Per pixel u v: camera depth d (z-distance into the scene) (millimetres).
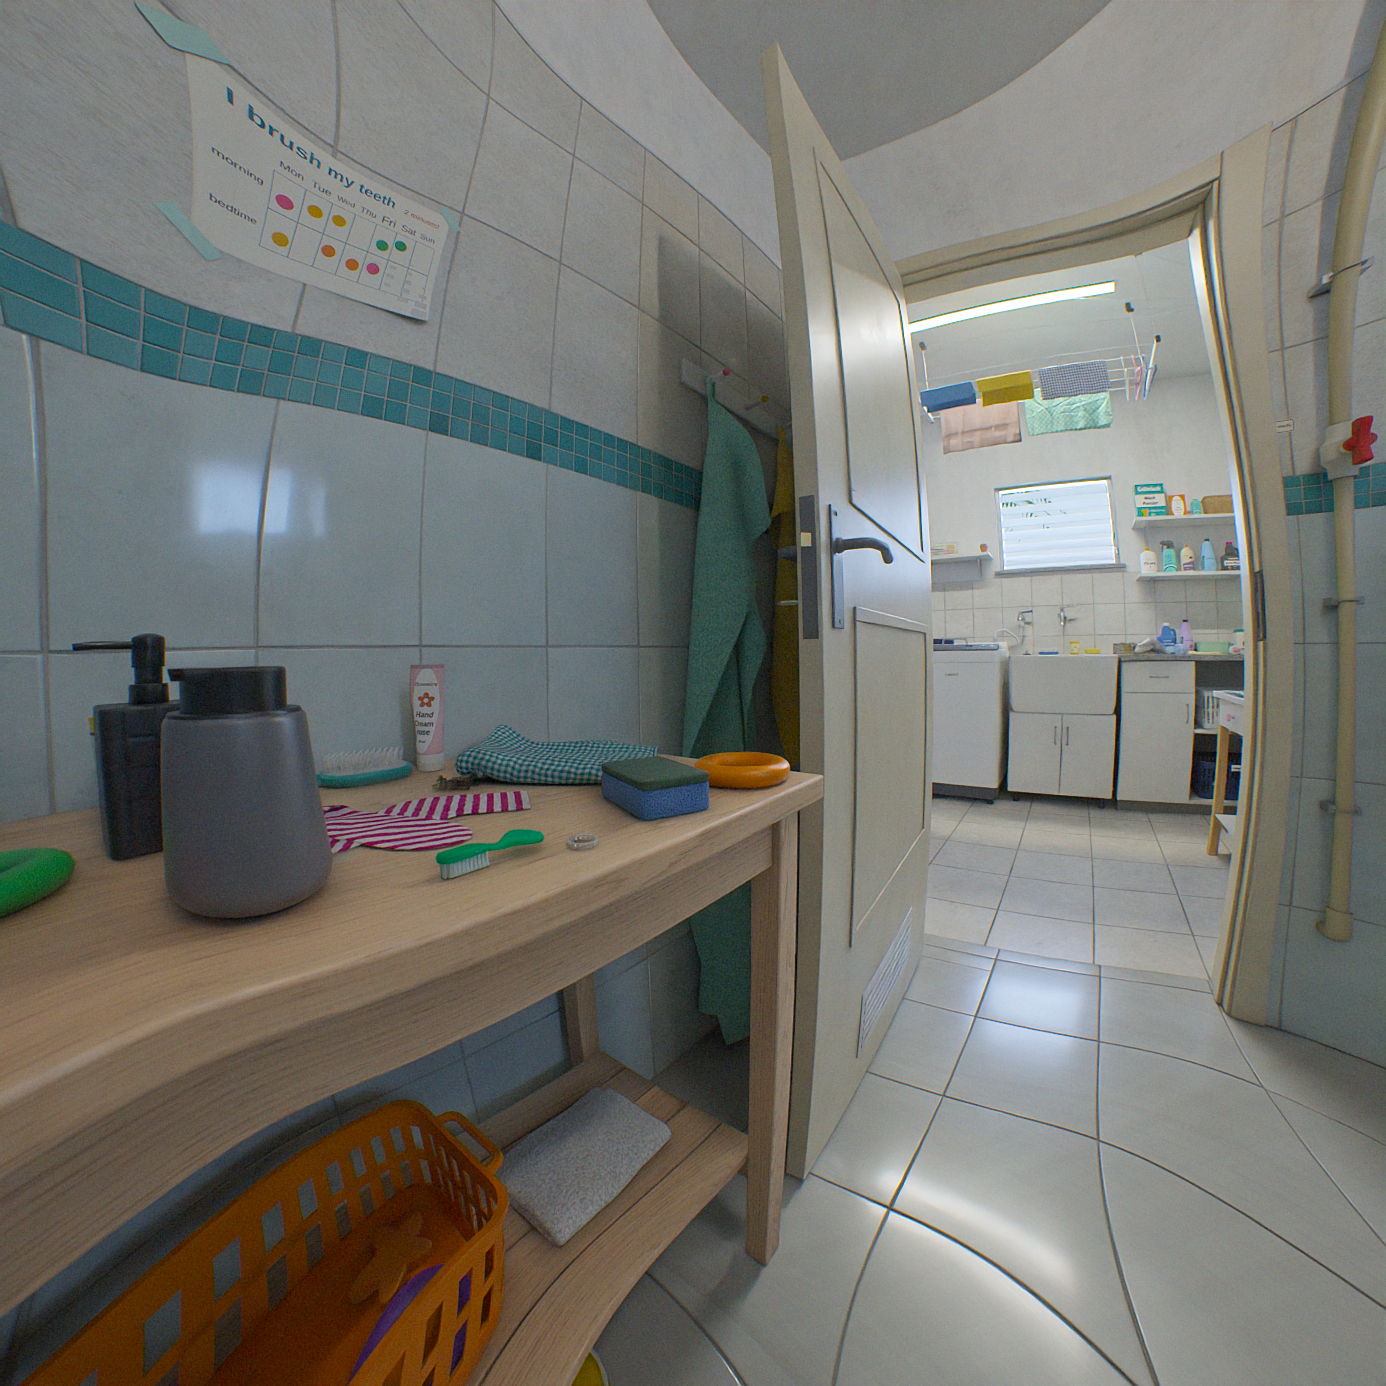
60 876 200
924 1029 1074
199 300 386
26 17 330
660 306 996
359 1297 359
